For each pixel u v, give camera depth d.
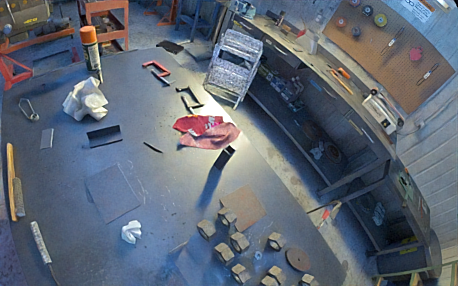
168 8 3.177
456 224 0.790
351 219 1.671
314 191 1.753
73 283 0.334
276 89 2.185
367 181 1.756
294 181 1.759
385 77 1.216
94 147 0.535
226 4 2.011
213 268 0.433
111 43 2.131
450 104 0.739
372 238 1.374
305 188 1.745
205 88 2.020
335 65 1.600
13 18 0.959
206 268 0.430
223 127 0.689
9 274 0.787
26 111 0.537
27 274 0.306
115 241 0.416
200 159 0.601
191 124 0.655
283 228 0.533
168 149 0.593
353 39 1.322
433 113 0.906
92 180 0.476
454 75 0.626
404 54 0.968
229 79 1.910
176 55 2.484
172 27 3.034
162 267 0.409
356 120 1.163
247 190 0.572
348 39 1.364
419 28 0.748
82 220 0.420
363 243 1.534
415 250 1.013
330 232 1.530
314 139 1.840
